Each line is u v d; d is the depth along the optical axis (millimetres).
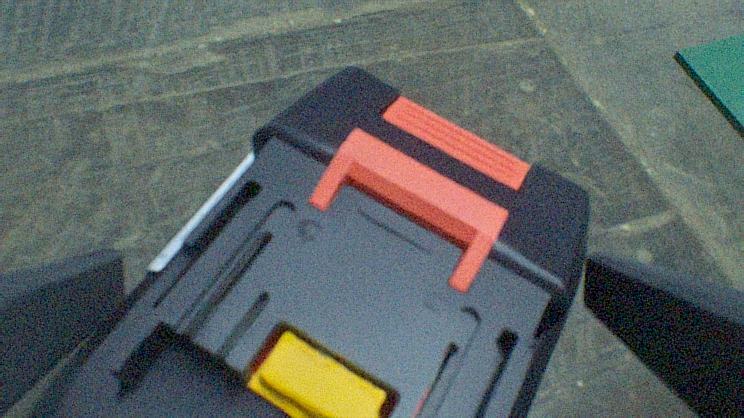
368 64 205
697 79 224
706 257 184
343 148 100
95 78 185
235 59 197
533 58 219
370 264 96
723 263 184
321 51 205
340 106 114
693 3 251
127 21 199
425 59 211
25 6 196
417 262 97
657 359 86
